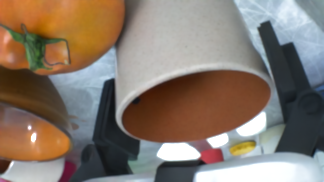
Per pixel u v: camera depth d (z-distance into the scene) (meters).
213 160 0.436
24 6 0.072
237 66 0.086
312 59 0.231
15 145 0.193
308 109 0.070
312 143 0.063
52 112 0.133
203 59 0.085
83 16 0.085
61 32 0.088
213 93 0.162
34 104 0.122
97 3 0.086
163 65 0.088
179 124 0.156
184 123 0.157
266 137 0.394
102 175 0.103
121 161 0.123
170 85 0.173
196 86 0.171
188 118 0.159
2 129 0.188
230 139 0.420
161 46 0.093
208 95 0.164
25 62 0.101
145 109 0.151
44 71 0.106
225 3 0.110
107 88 0.130
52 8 0.078
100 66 0.200
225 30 0.095
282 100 0.082
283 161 0.054
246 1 0.157
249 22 0.176
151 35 0.098
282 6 0.163
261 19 0.174
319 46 0.211
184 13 0.099
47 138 0.196
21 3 0.071
